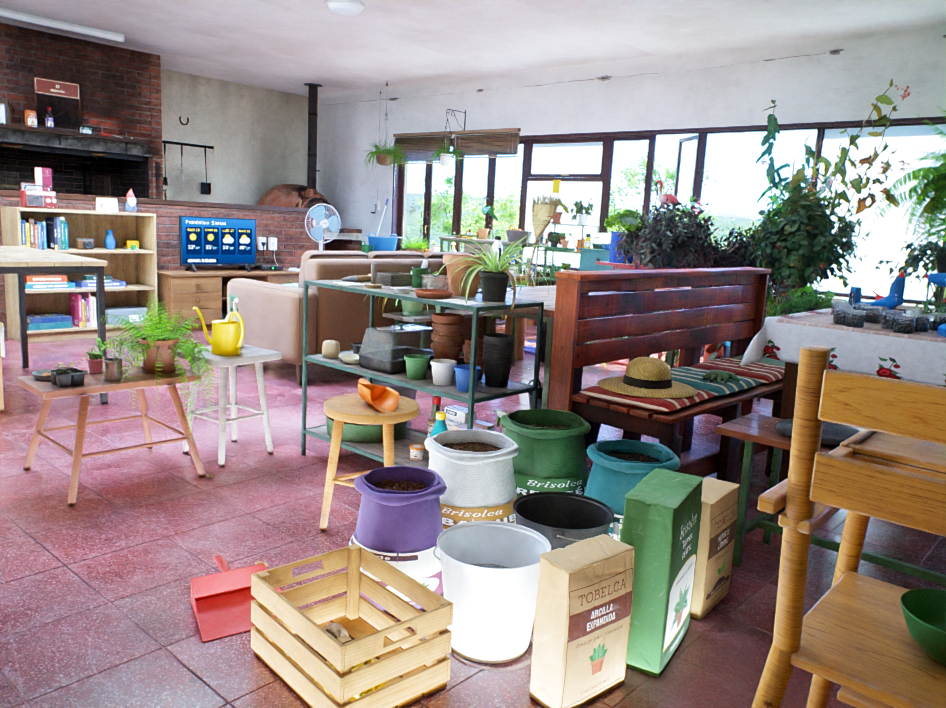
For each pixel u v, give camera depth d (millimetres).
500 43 7100
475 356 2670
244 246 6977
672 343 3482
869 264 6437
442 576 1935
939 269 4662
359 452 3138
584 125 8028
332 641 1580
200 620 2012
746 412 4183
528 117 8501
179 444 3479
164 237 6655
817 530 2867
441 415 2936
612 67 7705
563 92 8165
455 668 1863
